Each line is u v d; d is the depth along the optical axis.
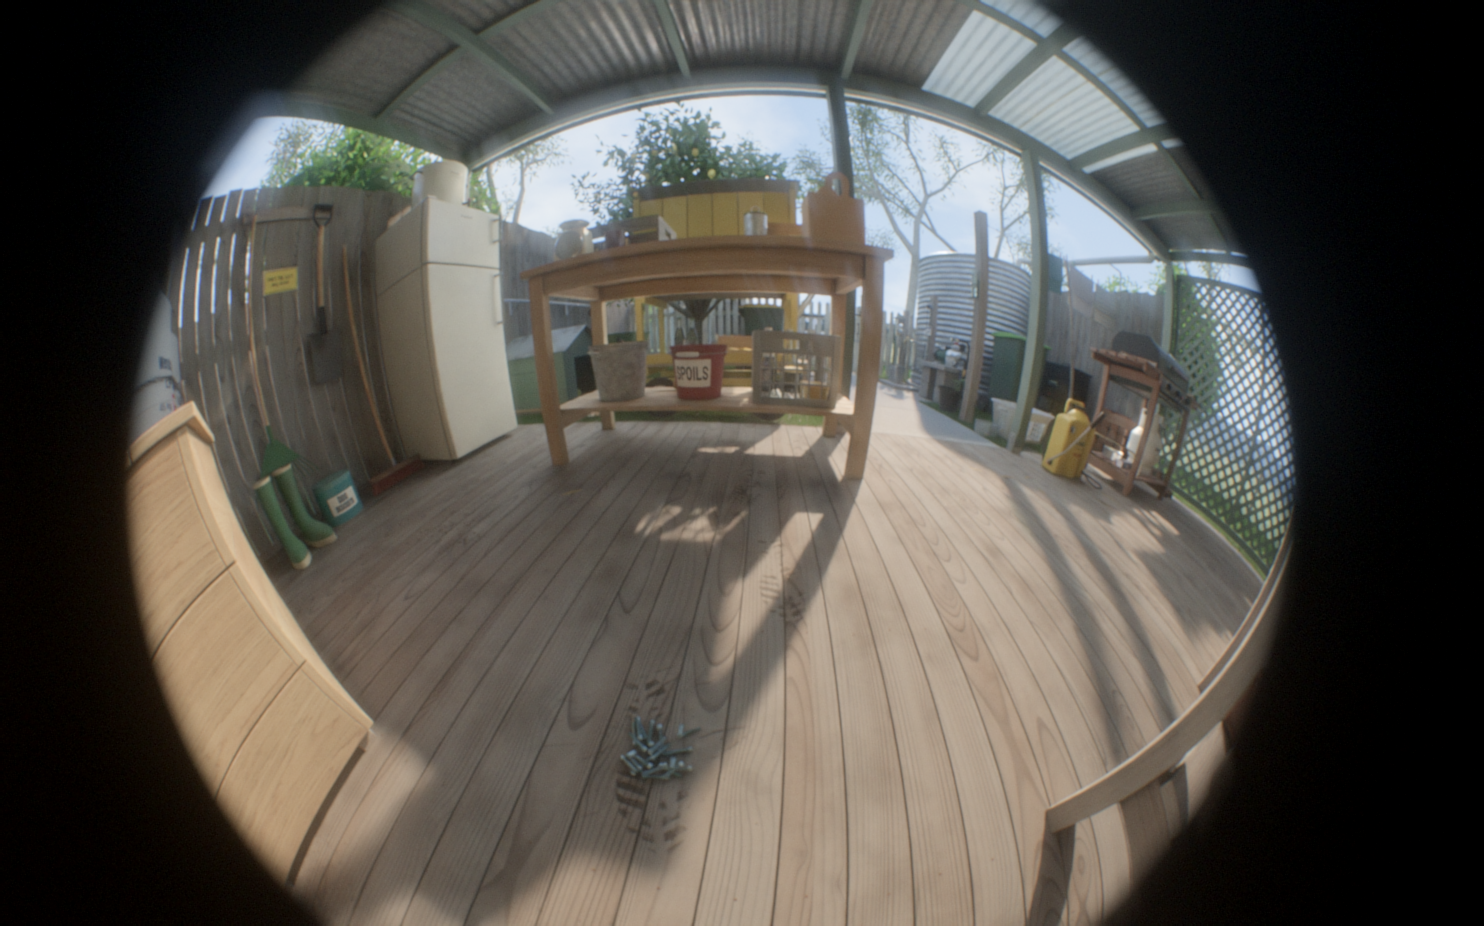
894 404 2.543
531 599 0.610
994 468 1.243
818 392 1.165
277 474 0.482
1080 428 1.005
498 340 1.511
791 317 1.602
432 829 0.158
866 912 0.116
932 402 2.777
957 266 2.425
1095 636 0.338
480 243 1.144
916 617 0.540
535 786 0.273
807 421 1.880
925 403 2.653
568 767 0.310
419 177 0.719
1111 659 0.268
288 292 0.409
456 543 0.774
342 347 0.841
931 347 2.924
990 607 0.519
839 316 1.309
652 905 0.150
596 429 1.789
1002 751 0.248
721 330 4.651
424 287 0.930
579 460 1.348
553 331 2.195
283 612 0.219
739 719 0.398
